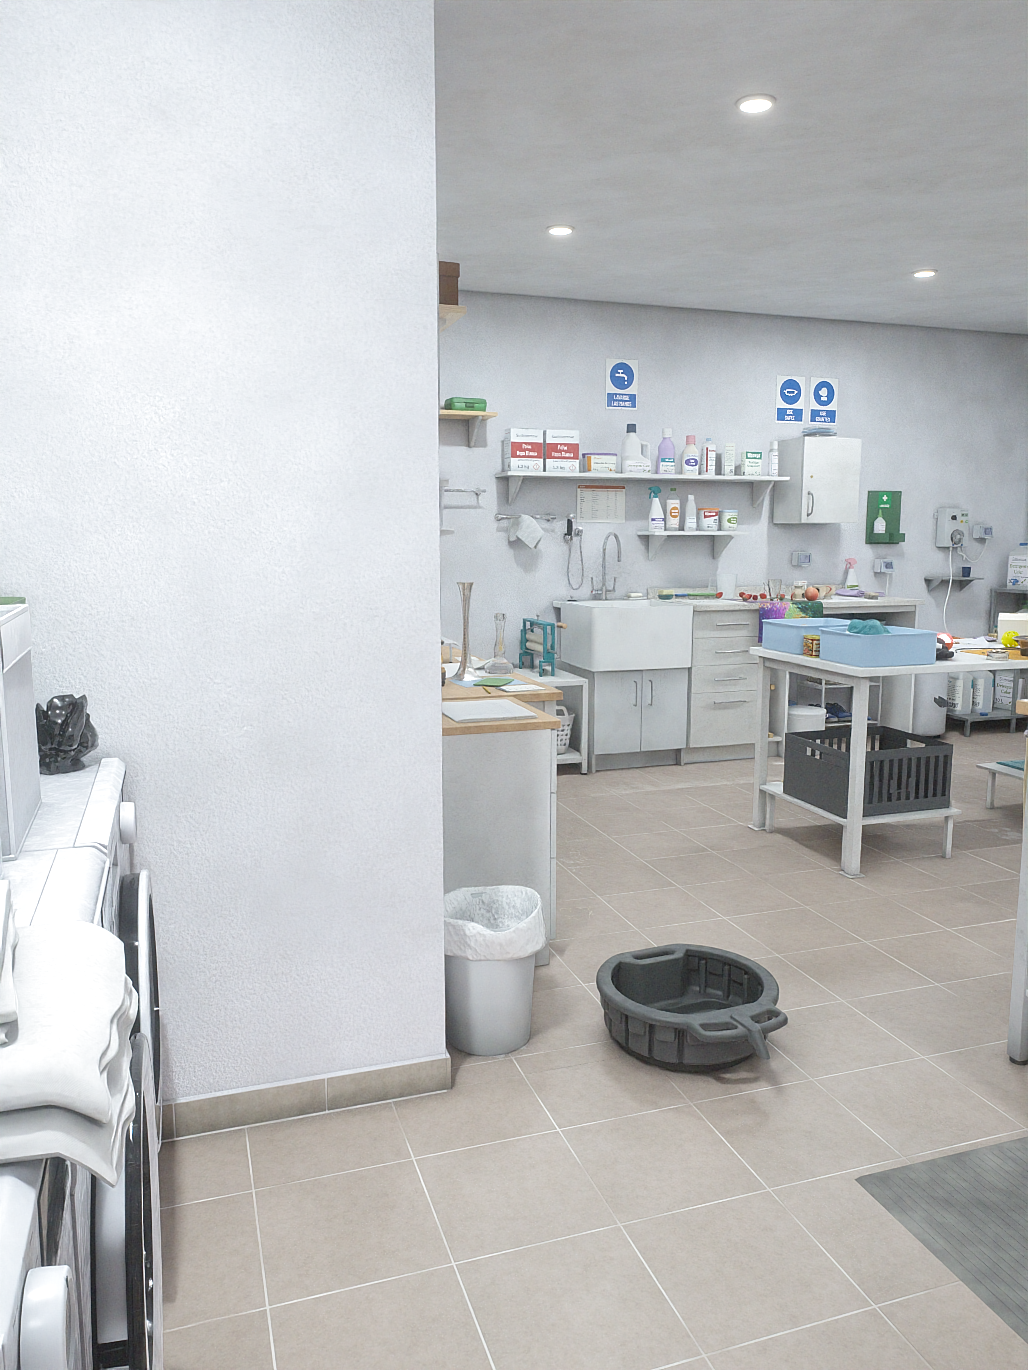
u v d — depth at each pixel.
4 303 1.863
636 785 5.223
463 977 2.491
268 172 1.976
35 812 1.587
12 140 1.832
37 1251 0.696
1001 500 6.822
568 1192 1.997
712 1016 2.392
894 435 6.481
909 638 3.756
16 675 1.463
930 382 6.513
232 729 2.101
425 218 2.083
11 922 0.928
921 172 3.687
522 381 5.654
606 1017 2.573
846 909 3.500
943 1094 2.346
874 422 6.420
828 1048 2.556
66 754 1.866
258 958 2.185
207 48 1.912
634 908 3.509
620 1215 1.930
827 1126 2.219
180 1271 1.783
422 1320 1.672
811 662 3.960
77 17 1.838
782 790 4.325
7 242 1.852
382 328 2.086
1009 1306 1.696
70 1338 0.666
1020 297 5.639
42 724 1.850
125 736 2.035
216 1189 2.006
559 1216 1.927
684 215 4.185
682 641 5.505
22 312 1.875
